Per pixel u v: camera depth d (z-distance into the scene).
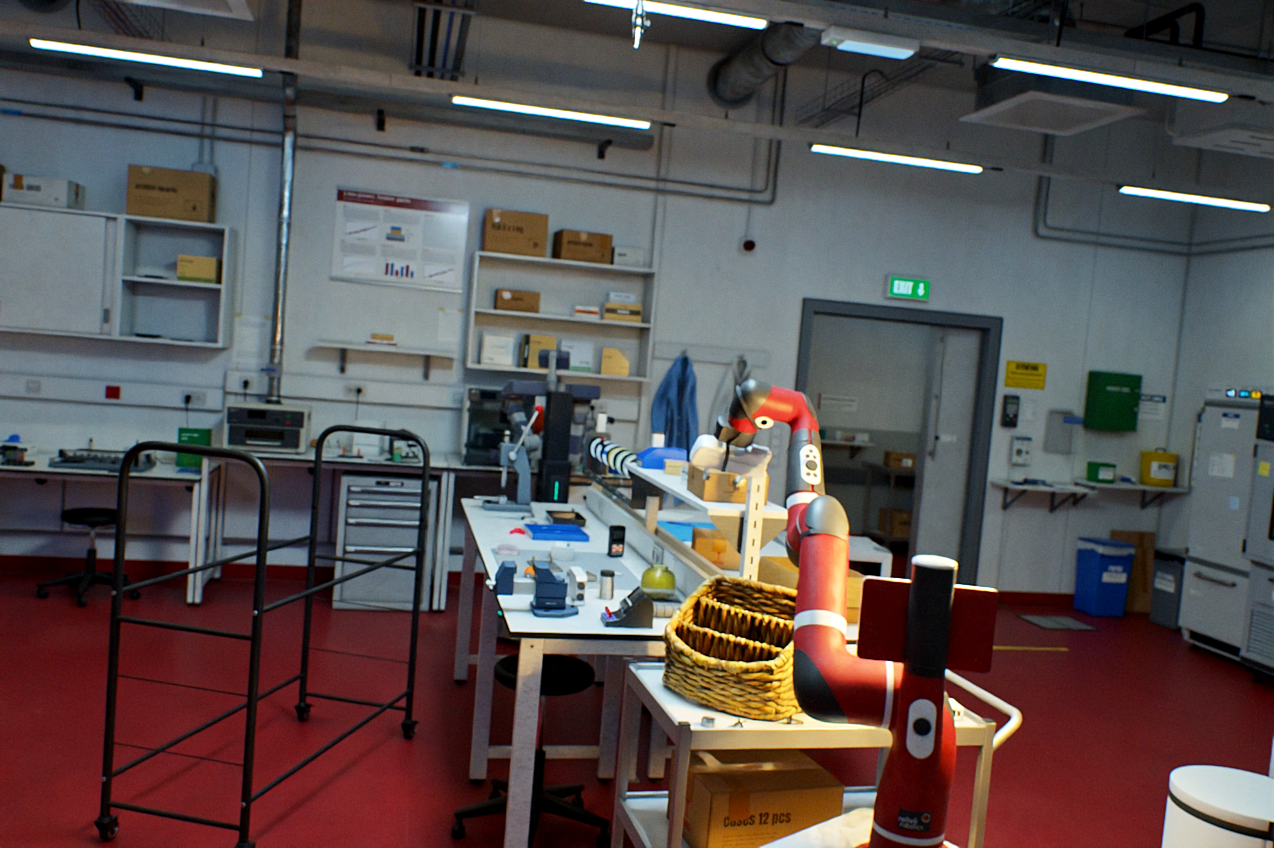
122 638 5.450
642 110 6.051
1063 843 3.909
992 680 6.021
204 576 6.342
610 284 7.306
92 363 6.654
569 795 3.787
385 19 6.877
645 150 7.211
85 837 3.345
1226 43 6.344
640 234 7.351
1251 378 7.620
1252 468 6.434
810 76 7.530
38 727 4.196
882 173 7.704
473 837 3.565
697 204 7.422
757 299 7.571
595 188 7.258
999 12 5.406
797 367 7.661
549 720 4.762
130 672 4.937
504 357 6.995
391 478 6.438
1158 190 6.812
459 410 7.173
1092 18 6.113
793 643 2.193
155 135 6.632
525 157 7.139
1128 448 8.328
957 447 8.115
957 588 2.042
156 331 6.698
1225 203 6.944
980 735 2.442
